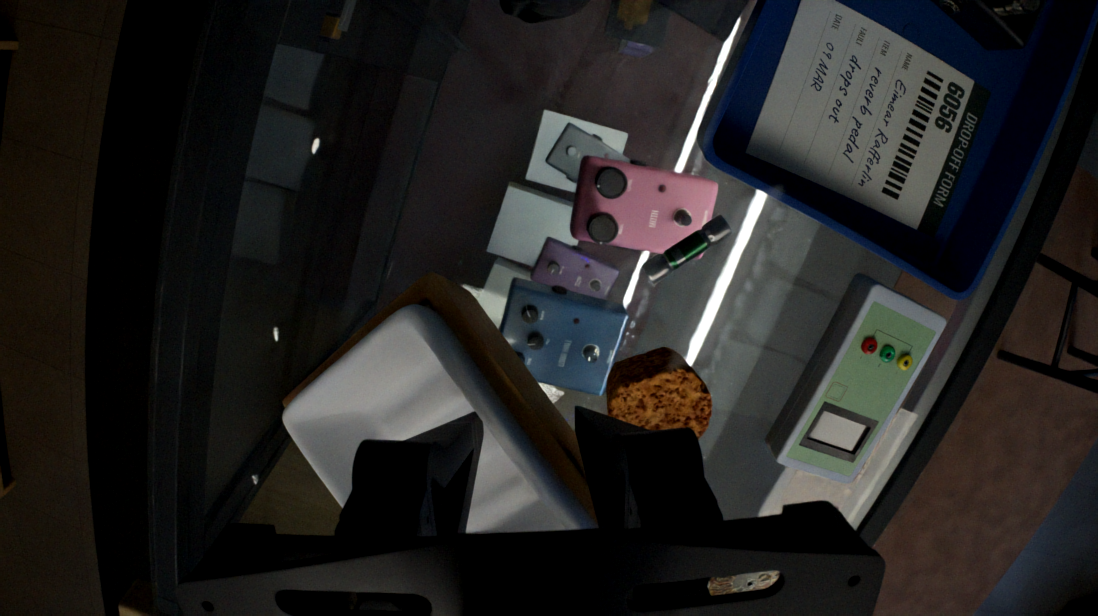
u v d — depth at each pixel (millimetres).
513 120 1046
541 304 564
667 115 1050
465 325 197
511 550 103
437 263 1135
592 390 598
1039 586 1811
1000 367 1444
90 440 1437
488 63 1009
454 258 1133
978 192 313
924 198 319
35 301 1289
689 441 148
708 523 127
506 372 200
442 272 1141
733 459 1506
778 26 286
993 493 1607
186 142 307
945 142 307
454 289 209
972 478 1578
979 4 247
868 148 309
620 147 1005
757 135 306
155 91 1129
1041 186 335
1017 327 1402
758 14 253
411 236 1115
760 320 1372
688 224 519
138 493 1502
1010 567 1750
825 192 318
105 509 1524
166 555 414
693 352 1394
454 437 178
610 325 574
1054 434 1542
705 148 274
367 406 236
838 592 110
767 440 373
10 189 1180
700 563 106
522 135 1056
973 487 1591
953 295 304
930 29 285
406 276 1142
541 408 211
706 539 107
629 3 687
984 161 311
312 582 104
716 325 1372
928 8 281
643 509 132
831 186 316
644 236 538
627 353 1213
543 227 1050
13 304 1288
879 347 332
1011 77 294
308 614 106
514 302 563
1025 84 291
